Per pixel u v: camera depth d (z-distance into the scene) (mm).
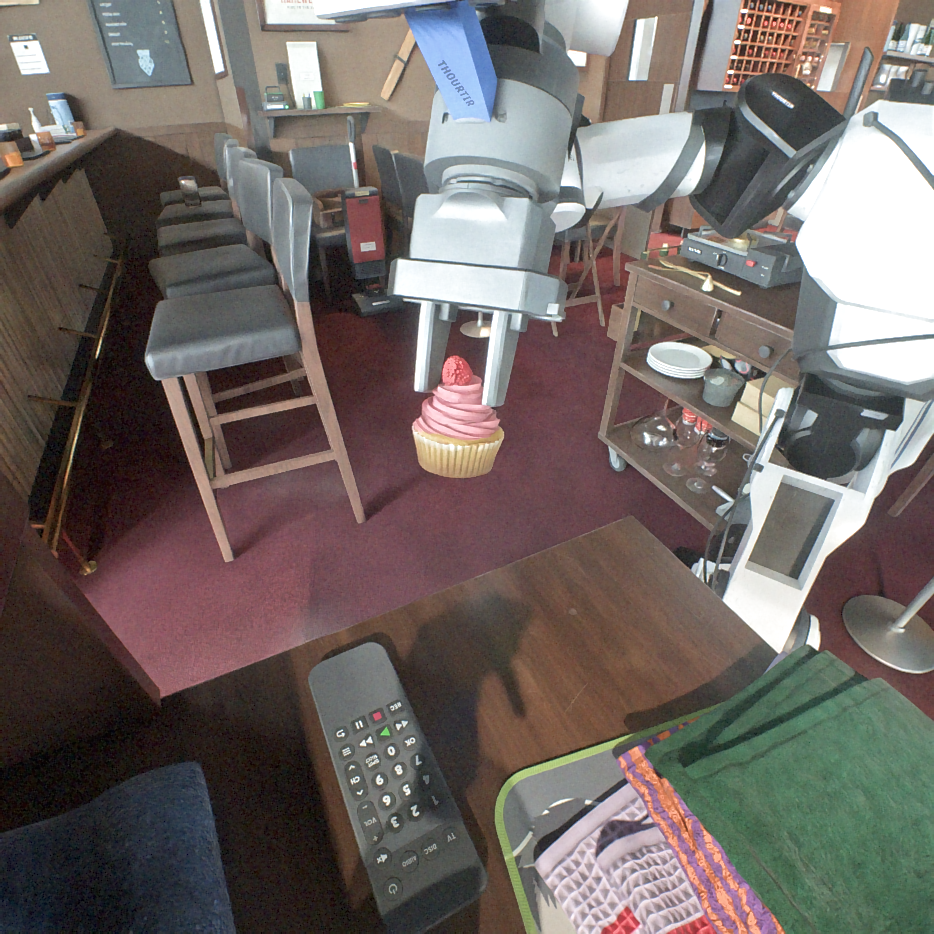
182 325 1291
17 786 298
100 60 3700
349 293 3683
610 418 1904
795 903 219
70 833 262
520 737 328
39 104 3682
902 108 501
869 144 460
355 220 3108
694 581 429
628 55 3755
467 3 193
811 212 533
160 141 4175
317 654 377
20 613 250
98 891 236
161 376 1230
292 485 1952
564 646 381
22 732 295
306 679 360
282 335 1301
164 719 336
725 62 4037
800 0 3959
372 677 340
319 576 1596
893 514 1782
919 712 300
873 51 4106
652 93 3660
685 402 1534
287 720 337
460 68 236
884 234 478
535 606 410
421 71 3423
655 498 1881
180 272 1665
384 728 312
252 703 346
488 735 329
